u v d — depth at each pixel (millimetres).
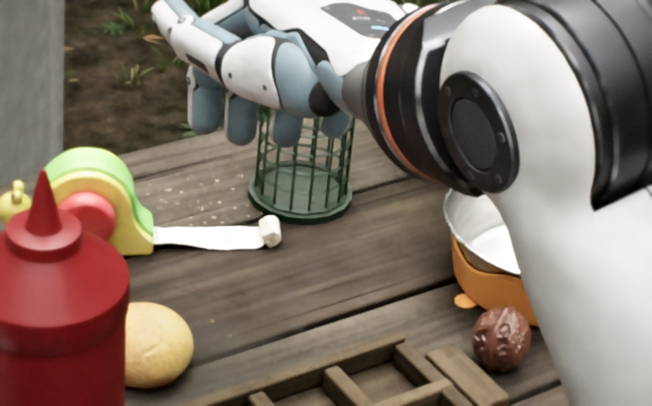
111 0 3024
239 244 1072
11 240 694
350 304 1030
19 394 707
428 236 1106
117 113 2668
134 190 1050
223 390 908
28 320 685
